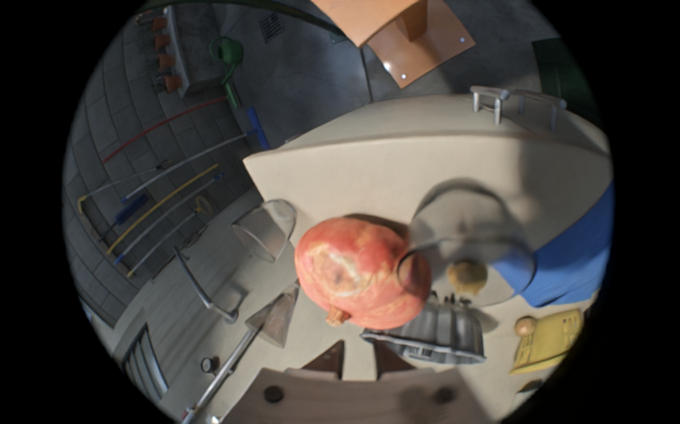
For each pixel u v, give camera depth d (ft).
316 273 0.475
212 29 2.548
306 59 2.724
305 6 1.971
